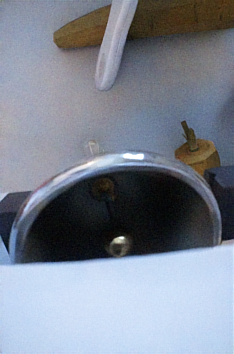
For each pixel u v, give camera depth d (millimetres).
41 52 131
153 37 140
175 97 160
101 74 126
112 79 114
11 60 130
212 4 112
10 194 73
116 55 107
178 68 152
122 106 156
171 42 143
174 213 72
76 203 92
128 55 142
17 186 165
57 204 63
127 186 96
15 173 161
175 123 169
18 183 164
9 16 119
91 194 96
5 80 134
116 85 149
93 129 159
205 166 151
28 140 153
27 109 144
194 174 51
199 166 152
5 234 65
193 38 145
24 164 159
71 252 75
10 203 67
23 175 163
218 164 157
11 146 152
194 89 160
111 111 156
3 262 66
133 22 116
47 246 64
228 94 167
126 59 143
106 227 95
